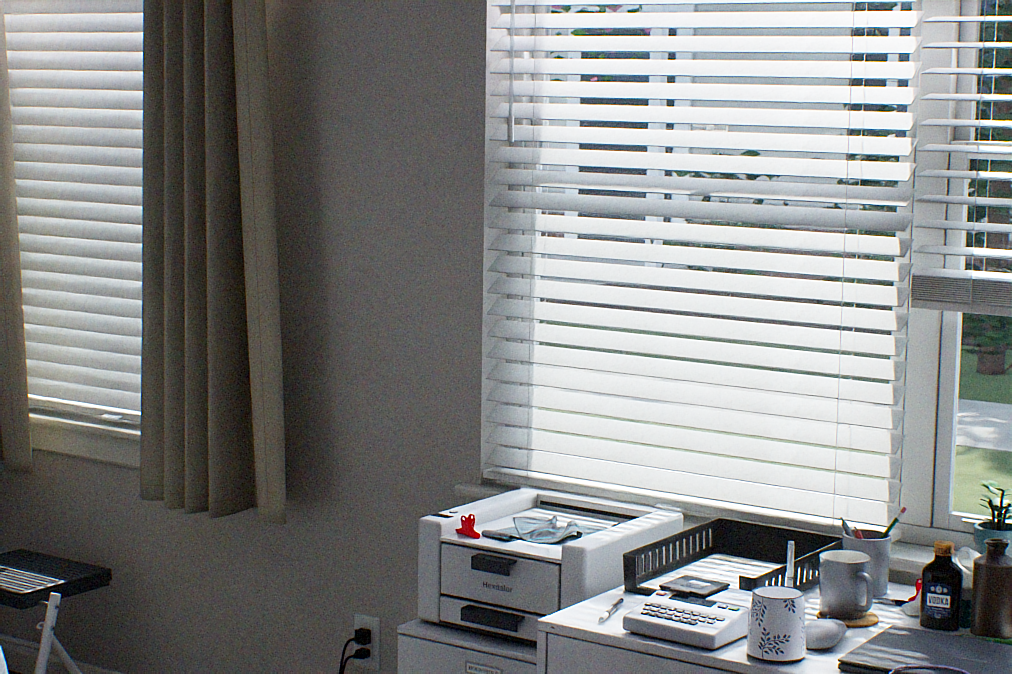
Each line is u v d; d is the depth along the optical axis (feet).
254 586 13.934
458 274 12.580
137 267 14.401
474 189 12.435
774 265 11.298
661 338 11.880
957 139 10.893
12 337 14.493
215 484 13.254
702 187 11.538
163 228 13.474
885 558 10.557
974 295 10.552
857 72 10.871
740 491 11.624
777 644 9.294
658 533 11.224
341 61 12.960
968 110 10.838
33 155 14.889
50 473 15.079
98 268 14.616
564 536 11.011
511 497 11.805
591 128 12.024
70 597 15.095
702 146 11.451
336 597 13.488
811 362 11.242
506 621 10.809
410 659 11.201
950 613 9.896
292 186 13.327
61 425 14.781
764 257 11.390
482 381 12.569
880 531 10.714
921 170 10.947
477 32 12.293
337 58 12.977
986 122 10.516
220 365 13.174
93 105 14.431
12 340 14.495
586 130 12.025
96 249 14.609
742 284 11.451
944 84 10.815
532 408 12.698
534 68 12.051
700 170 11.473
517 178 12.300
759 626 9.331
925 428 11.096
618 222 11.963
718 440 11.690
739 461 11.659
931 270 10.791
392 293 12.915
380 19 12.732
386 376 13.020
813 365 11.216
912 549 11.095
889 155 10.768
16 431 14.571
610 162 11.867
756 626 9.347
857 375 11.022
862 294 11.012
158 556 14.476
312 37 13.084
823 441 11.208
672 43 11.566
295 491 13.607
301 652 13.735
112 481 14.681
